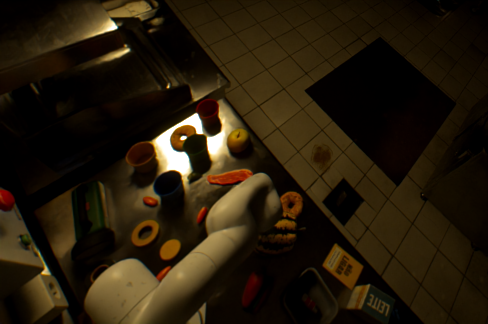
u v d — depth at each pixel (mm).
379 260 1618
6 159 757
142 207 810
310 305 781
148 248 755
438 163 2061
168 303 394
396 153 2127
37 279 530
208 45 2179
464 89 2849
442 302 1573
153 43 1128
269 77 2186
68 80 948
